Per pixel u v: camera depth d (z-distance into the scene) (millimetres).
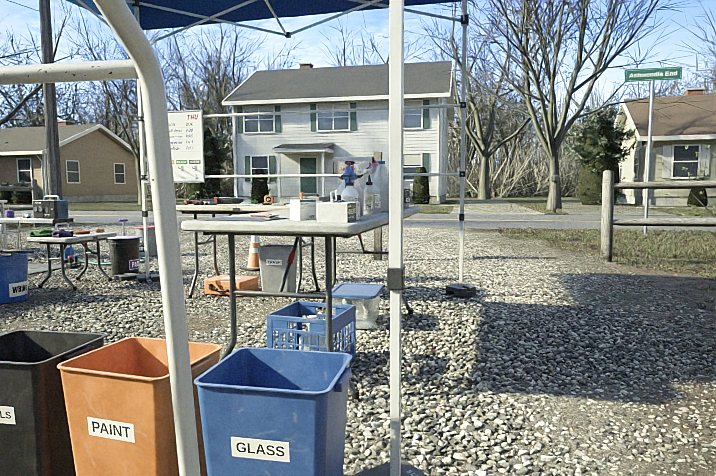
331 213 2011
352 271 5557
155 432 1167
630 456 1707
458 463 1678
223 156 30550
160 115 468
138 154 28369
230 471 1134
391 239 1358
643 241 8073
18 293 4076
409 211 3198
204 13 4677
